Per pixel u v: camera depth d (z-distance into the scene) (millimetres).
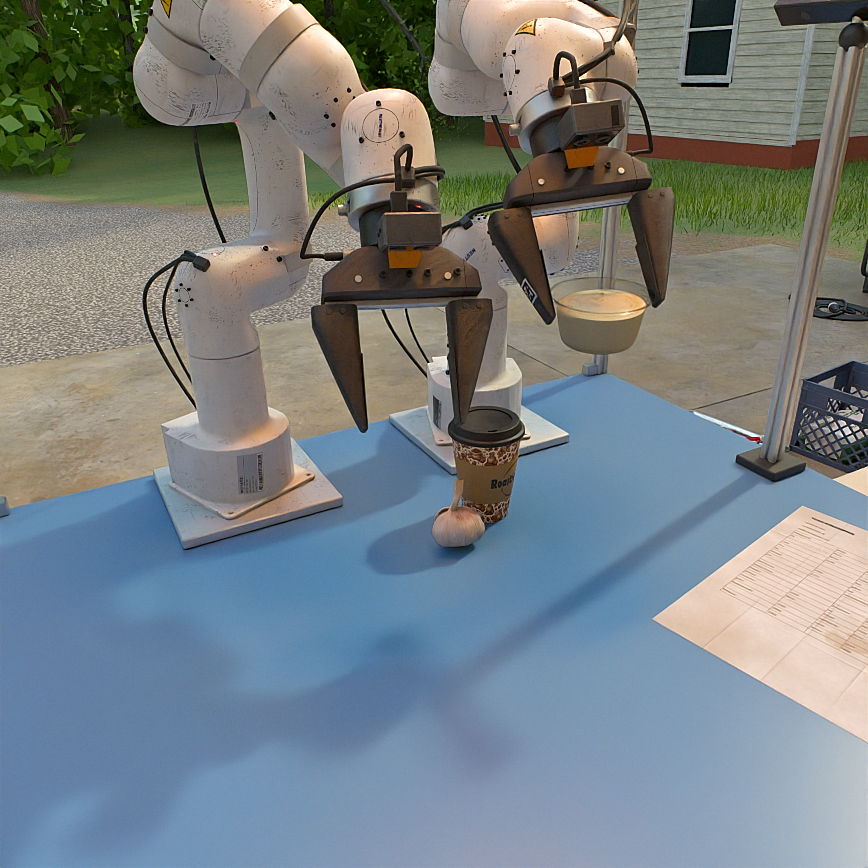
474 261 909
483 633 676
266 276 812
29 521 862
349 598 725
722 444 1004
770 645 653
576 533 819
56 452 2859
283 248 839
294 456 969
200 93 692
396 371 3565
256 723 586
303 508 855
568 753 555
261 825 506
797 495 881
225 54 634
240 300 787
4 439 2973
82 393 3395
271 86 616
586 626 681
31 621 702
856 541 793
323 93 610
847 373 2803
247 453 830
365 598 724
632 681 619
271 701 607
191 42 662
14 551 808
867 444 2641
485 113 911
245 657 653
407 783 534
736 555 775
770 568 754
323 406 3206
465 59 853
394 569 766
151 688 622
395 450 1007
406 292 595
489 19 717
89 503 897
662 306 4453
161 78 677
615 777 535
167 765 551
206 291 765
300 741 570
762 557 771
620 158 651
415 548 799
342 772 543
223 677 632
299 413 3144
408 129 592
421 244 534
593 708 593
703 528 822
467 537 775
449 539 777
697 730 571
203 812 515
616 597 718
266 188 831
